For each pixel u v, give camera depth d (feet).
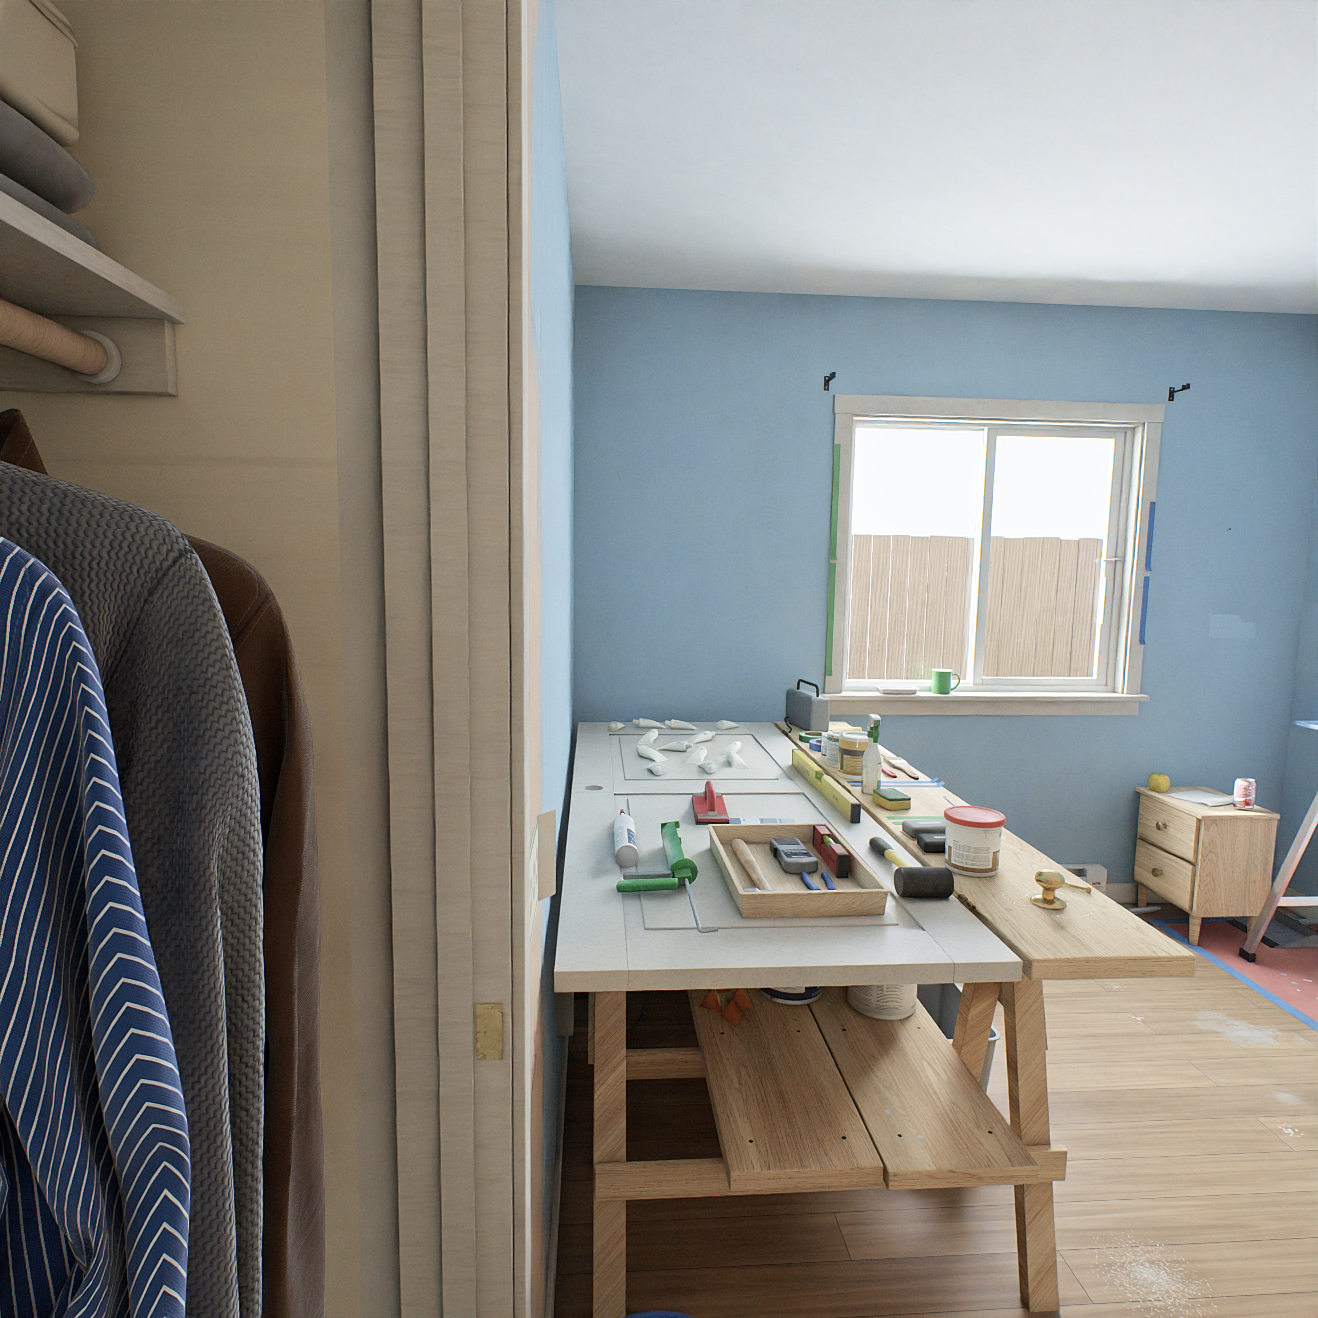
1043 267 9.569
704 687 11.153
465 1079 2.805
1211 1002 9.273
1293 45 5.420
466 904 2.735
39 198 2.079
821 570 11.088
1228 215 8.069
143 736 1.559
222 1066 1.603
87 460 2.578
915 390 10.906
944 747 11.500
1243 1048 8.399
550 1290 5.169
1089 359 11.029
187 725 1.547
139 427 2.578
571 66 5.776
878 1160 5.167
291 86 2.499
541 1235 4.627
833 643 11.171
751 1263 5.749
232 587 1.840
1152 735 11.707
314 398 2.606
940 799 7.572
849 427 10.856
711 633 11.076
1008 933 4.862
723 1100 5.716
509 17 2.507
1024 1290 5.478
